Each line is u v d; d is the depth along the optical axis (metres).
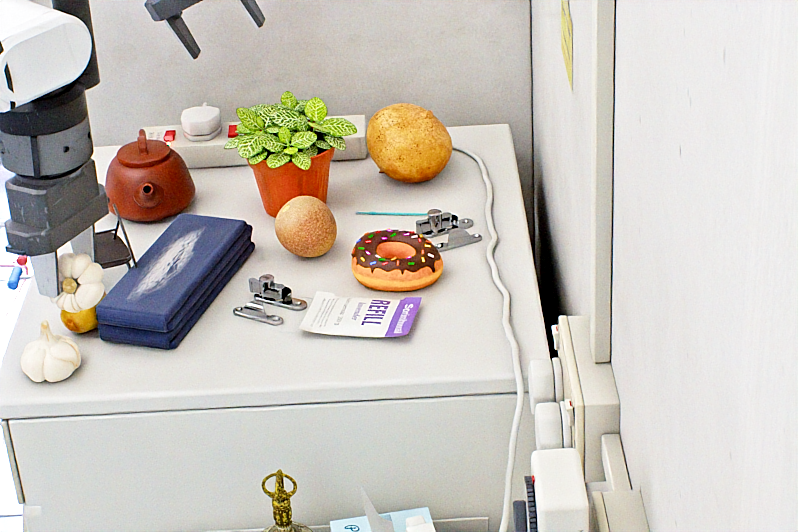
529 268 1.804
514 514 1.219
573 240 1.708
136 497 1.699
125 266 1.863
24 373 1.680
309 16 2.121
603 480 1.403
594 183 1.325
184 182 1.950
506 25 2.129
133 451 1.669
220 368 1.666
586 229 1.566
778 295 0.728
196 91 2.174
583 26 1.492
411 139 1.947
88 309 1.717
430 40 2.139
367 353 1.674
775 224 0.726
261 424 1.653
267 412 1.645
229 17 2.121
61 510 1.708
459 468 1.682
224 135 2.076
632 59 1.170
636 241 1.203
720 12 0.828
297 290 1.793
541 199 2.130
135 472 1.683
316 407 1.643
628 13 1.178
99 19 2.122
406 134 1.948
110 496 1.698
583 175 1.566
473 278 1.793
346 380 1.633
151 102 2.182
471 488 1.696
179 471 1.682
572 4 1.582
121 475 1.685
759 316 0.772
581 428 1.374
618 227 1.309
